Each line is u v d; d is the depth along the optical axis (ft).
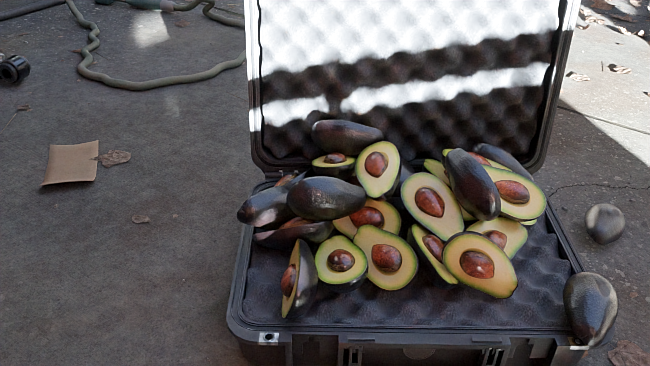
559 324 2.234
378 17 2.654
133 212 3.214
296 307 2.111
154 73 4.681
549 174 3.611
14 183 3.412
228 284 2.781
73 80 4.547
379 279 2.331
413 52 2.731
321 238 2.451
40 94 4.343
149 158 3.661
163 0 5.793
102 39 5.244
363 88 2.872
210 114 4.144
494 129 2.962
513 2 2.601
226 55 5.004
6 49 5.019
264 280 2.467
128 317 2.600
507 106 2.908
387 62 2.748
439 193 2.533
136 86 4.378
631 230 3.178
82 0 6.110
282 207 2.500
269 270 2.487
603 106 4.379
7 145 3.751
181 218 3.181
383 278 2.324
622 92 4.584
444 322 2.275
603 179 3.578
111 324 2.565
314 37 2.748
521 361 2.332
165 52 5.031
